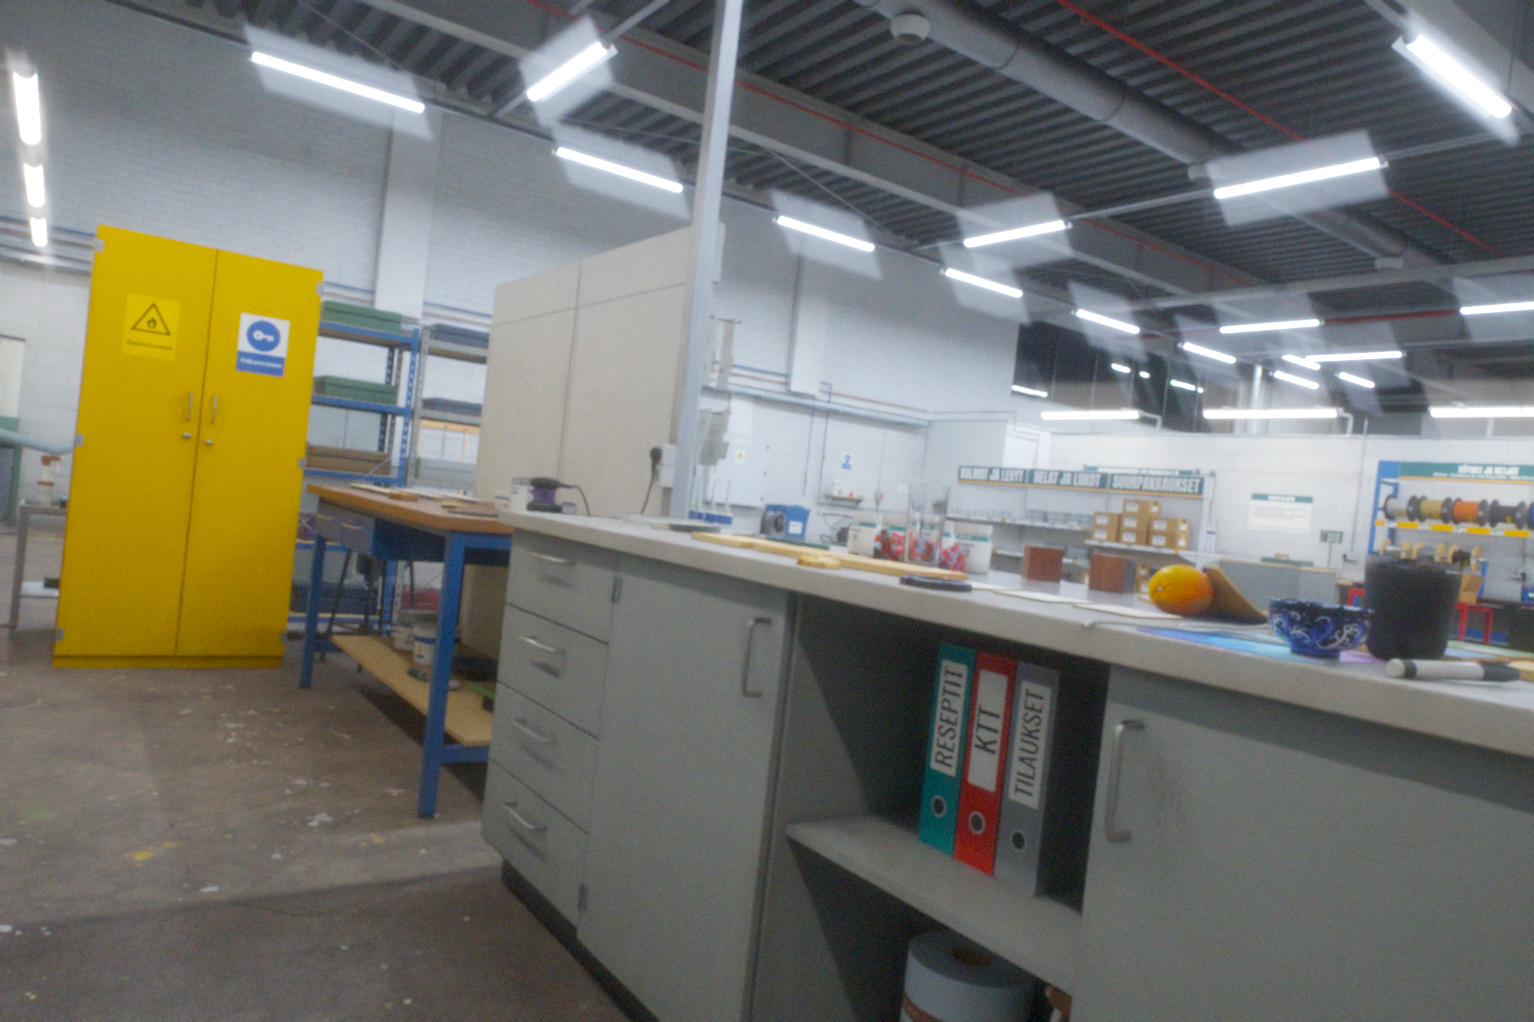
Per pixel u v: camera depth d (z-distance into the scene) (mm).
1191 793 1026
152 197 10873
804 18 9702
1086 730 1458
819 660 1639
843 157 12002
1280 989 938
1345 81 9757
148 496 4455
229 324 4585
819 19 9838
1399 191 12442
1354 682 878
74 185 10478
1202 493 9019
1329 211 12067
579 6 9533
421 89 12216
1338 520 10793
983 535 1936
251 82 11325
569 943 2278
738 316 15208
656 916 1849
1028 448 16426
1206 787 1013
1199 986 1002
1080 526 9708
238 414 4632
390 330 5760
